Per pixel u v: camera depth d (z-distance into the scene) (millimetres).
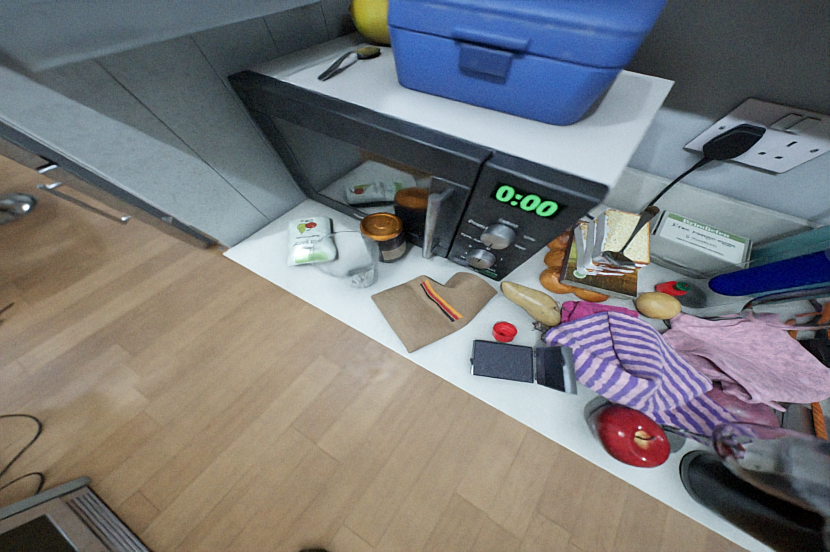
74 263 1407
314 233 450
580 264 384
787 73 299
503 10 186
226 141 344
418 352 372
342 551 851
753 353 351
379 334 384
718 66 320
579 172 211
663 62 339
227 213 414
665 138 412
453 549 862
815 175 364
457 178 249
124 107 252
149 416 1037
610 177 209
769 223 430
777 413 339
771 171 384
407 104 262
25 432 996
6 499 893
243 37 288
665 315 379
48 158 802
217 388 1099
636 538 890
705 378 307
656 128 406
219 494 917
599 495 949
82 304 1282
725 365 302
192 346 1190
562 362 276
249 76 287
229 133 341
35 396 1062
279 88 274
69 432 1001
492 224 288
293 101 267
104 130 251
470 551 860
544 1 181
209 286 1358
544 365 349
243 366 1150
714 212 458
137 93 253
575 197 201
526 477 971
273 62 306
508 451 1012
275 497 918
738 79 321
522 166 214
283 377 1131
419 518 900
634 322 337
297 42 334
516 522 903
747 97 331
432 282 395
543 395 347
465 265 421
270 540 859
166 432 1010
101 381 1100
